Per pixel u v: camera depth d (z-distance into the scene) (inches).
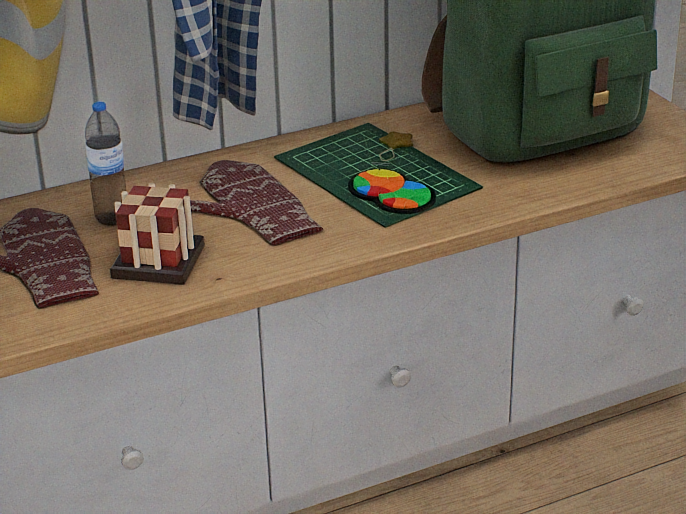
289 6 85.18
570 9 79.92
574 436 91.80
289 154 85.67
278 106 88.10
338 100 89.80
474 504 86.49
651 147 85.75
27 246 76.83
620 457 89.91
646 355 89.93
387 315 79.01
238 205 80.13
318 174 83.44
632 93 82.49
